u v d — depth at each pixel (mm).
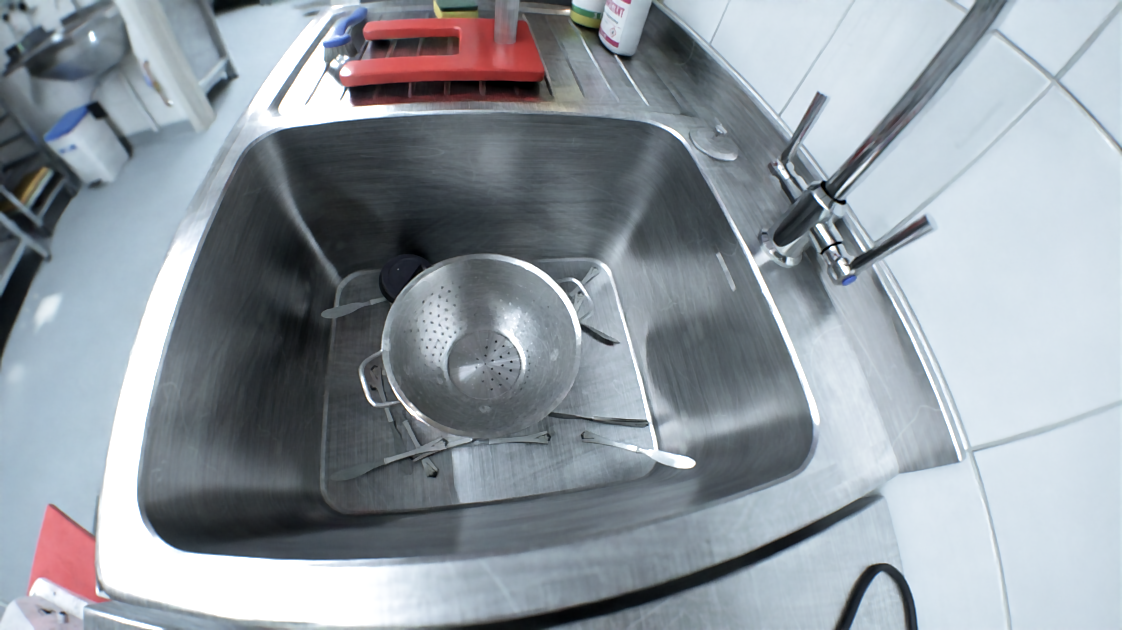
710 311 372
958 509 177
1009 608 111
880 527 224
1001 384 156
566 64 462
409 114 351
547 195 493
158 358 191
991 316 165
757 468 269
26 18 550
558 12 578
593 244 607
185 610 123
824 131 301
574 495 411
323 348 476
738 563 219
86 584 207
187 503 186
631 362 551
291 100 357
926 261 217
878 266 249
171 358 201
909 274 234
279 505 299
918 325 230
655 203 470
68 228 1117
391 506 408
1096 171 79
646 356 521
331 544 209
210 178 274
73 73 787
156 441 174
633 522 197
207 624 152
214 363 250
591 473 463
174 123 1431
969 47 113
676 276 434
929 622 173
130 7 833
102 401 827
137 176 1335
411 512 405
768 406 291
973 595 143
